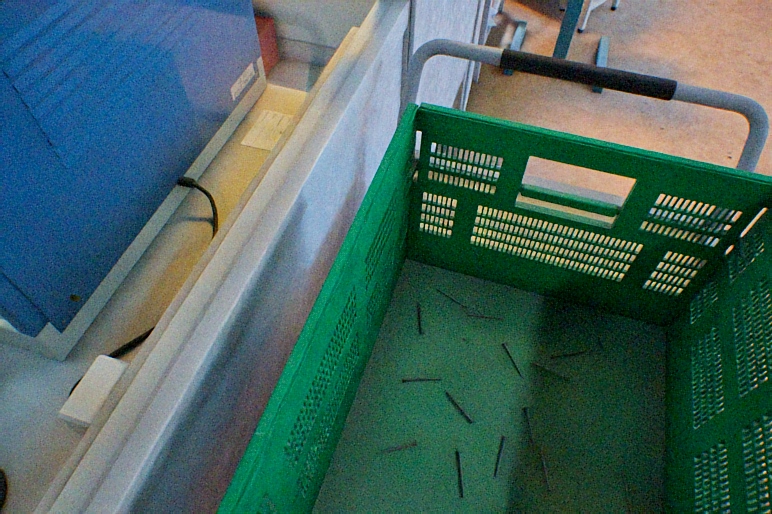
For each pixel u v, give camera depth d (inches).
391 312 29.69
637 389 27.21
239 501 13.67
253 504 14.79
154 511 21.40
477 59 33.54
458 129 23.27
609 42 103.58
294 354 16.05
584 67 32.09
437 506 23.80
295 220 27.43
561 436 25.73
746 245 22.75
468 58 33.74
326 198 32.50
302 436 18.36
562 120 89.51
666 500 23.85
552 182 35.97
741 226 22.60
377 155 42.28
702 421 22.58
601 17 108.94
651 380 27.52
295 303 31.93
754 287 21.28
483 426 25.96
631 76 31.62
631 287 27.66
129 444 19.42
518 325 29.32
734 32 106.36
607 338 28.92
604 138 86.98
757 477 17.80
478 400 26.74
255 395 29.31
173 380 20.90
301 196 27.38
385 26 36.12
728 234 23.13
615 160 22.01
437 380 27.34
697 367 24.39
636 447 25.47
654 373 27.75
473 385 27.21
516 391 27.05
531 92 93.89
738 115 90.98
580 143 21.95
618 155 21.78
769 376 18.63
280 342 31.10
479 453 25.20
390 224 24.05
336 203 34.81
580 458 25.13
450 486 24.30
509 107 91.33
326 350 18.66
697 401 23.43
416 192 27.15
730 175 20.97
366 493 24.07
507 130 22.52
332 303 17.54
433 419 26.13
